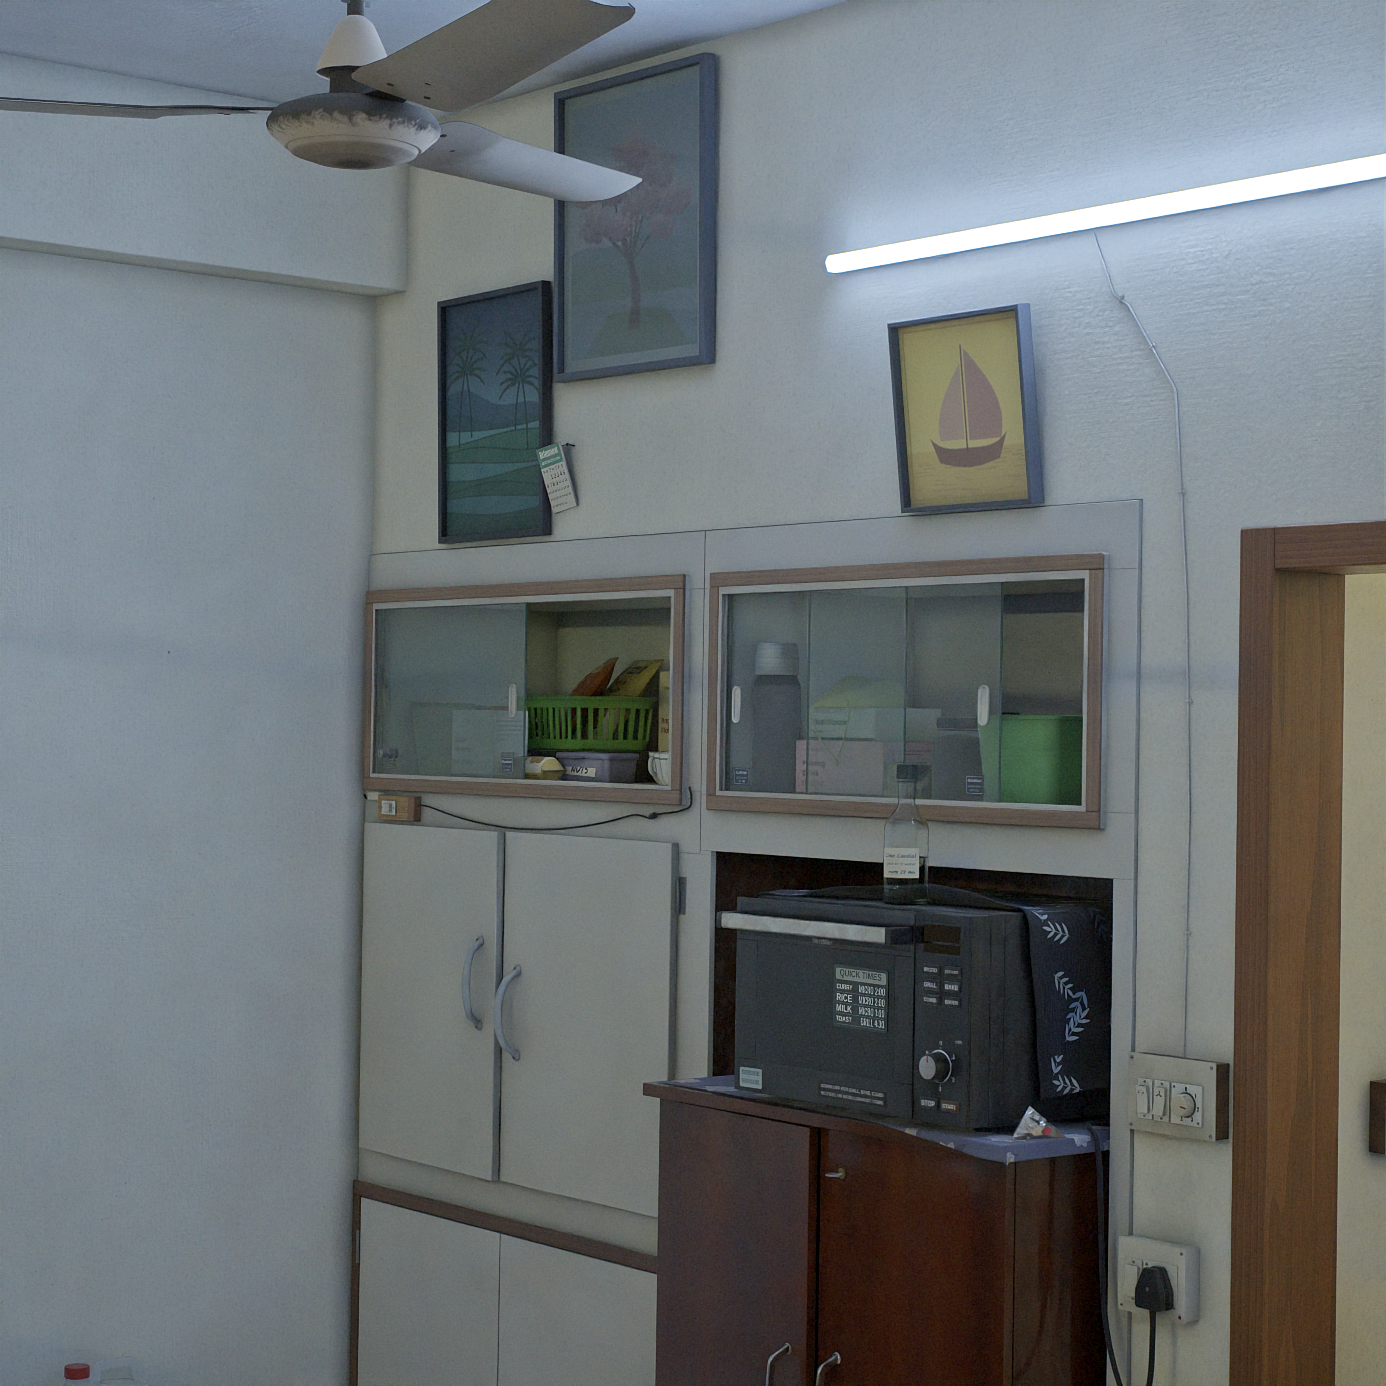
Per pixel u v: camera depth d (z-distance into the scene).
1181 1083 3.806
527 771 5.083
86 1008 5.100
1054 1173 3.918
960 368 4.163
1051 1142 3.882
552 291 5.043
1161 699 3.892
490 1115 5.067
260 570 5.336
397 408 5.436
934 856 4.229
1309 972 3.785
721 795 4.603
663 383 4.784
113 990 5.135
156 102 5.071
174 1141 5.216
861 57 4.408
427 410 5.353
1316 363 3.695
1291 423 3.725
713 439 4.675
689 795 4.693
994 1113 3.912
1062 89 4.066
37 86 4.921
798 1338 4.156
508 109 5.164
